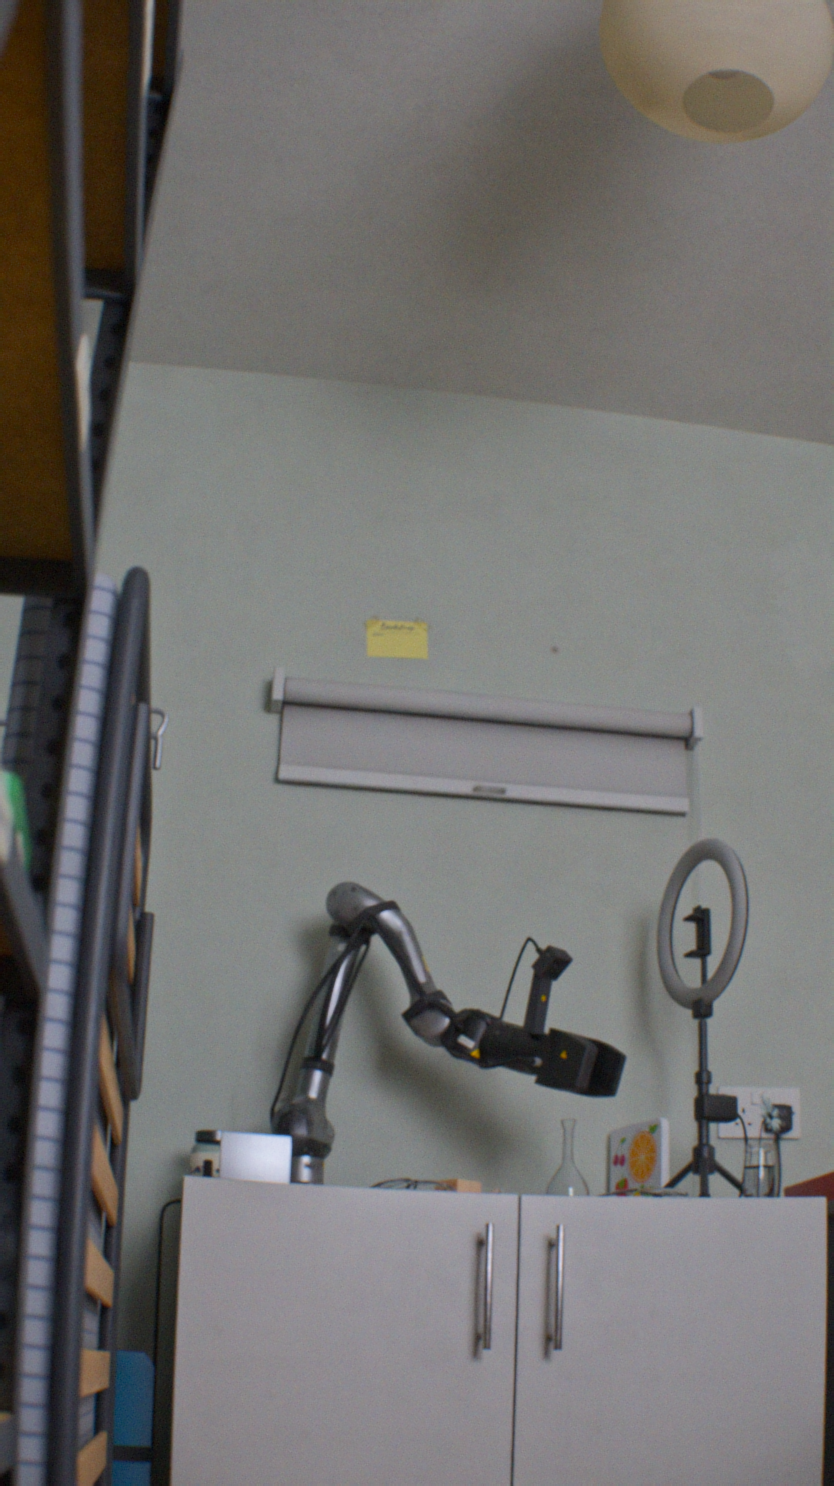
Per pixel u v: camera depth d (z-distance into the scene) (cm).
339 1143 241.0
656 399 295.2
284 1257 194.1
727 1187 246.9
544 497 290.3
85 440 111.2
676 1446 191.1
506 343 281.1
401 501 285.4
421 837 261.9
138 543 274.5
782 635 287.0
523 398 297.2
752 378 286.8
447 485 288.1
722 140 182.6
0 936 111.7
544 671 276.7
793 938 264.8
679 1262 200.9
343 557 279.3
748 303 265.8
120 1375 185.3
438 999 228.6
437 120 227.3
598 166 235.5
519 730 269.7
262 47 212.8
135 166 123.8
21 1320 105.0
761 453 302.1
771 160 230.8
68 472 110.9
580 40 209.6
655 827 268.8
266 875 255.5
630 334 276.6
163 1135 237.3
